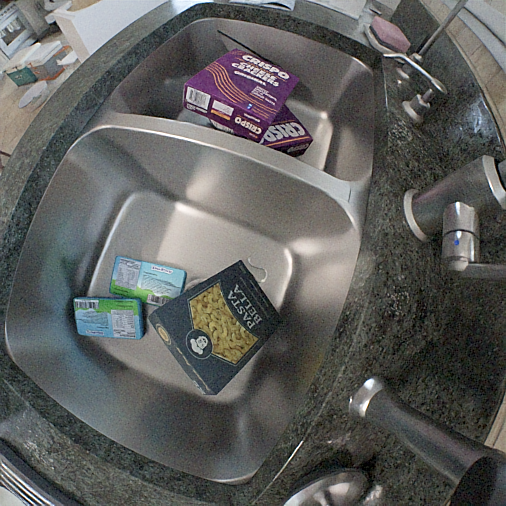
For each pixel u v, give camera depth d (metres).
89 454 0.147
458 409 0.087
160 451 0.208
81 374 0.283
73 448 0.148
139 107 0.320
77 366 0.296
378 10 0.252
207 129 0.224
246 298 0.359
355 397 0.150
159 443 0.223
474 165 0.078
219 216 0.418
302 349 0.260
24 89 1.323
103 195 0.357
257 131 0.316
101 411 0.230
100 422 0.208
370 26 0.200
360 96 0.306
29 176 0.181
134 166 0.336
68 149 0.224
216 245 0.423
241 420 0.315
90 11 0.318
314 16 0.219
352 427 0.151
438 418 0.102
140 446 0.202
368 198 0.217
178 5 0.223
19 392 0.157
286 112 0.383
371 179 0.216
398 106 0.190
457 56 0.107
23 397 0.155
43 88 1.125
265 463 0.179
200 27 0.284
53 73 1.213
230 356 0.291
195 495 0.150
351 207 0.215
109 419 0.223
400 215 0.172
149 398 0.322
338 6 0.221
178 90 0.396
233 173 0.261
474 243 0.088
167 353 0.403
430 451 0.059
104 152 0.282
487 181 0.069
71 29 0.390
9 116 1.273
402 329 0.161
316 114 0.455
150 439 0.224
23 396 0.157
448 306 0.148
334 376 0.163
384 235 0.170
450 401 0.099
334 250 0.269
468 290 0.125
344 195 0.216
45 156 0.191
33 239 0.230
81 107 0.202
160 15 0.217
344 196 0.215
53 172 0.218
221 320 0.312
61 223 0.279
